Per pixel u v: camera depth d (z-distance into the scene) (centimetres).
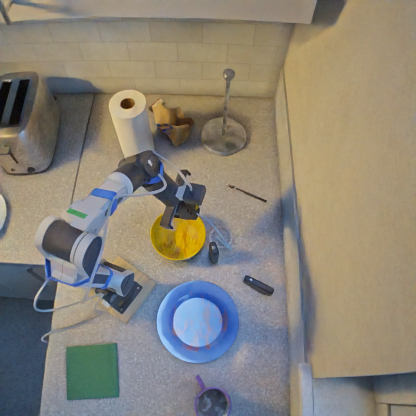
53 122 115.7
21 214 108.4
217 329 95.4
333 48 68.0
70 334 94.1
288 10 62.4
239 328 96.1
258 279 101.8
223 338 93.4
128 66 117.6
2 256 102.6
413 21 39.3
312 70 82.6
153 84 125.0
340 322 60.6
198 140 120.9
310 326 77.9
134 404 87.3
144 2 61.7
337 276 63.4
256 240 106.7
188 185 79.2
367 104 52.9
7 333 178.2
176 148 119.4
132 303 96.7
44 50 111.1
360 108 55.5
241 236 107.1
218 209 110.6
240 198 112.3
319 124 77.0
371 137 51.5
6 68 117.4
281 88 115.8
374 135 50.5
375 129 50.2
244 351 93.6
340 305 61.2
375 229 49.5
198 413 80.2
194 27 103.8
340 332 60.3
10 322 180.7
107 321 95.9
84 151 118.3
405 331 39.9
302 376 73.6
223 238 96.6
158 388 89.2
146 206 110.5
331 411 70.6
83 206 62.9
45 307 184.8
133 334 94.7
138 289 97.9
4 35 105.0
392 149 45.2
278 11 62.7
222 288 100.6
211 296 98.2
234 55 112.9
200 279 101.5
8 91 110.0
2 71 118.6
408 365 38.4
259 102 128.4
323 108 74.3
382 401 68.1
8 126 98.9
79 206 62.7
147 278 99.7
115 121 99.2
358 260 54.8
